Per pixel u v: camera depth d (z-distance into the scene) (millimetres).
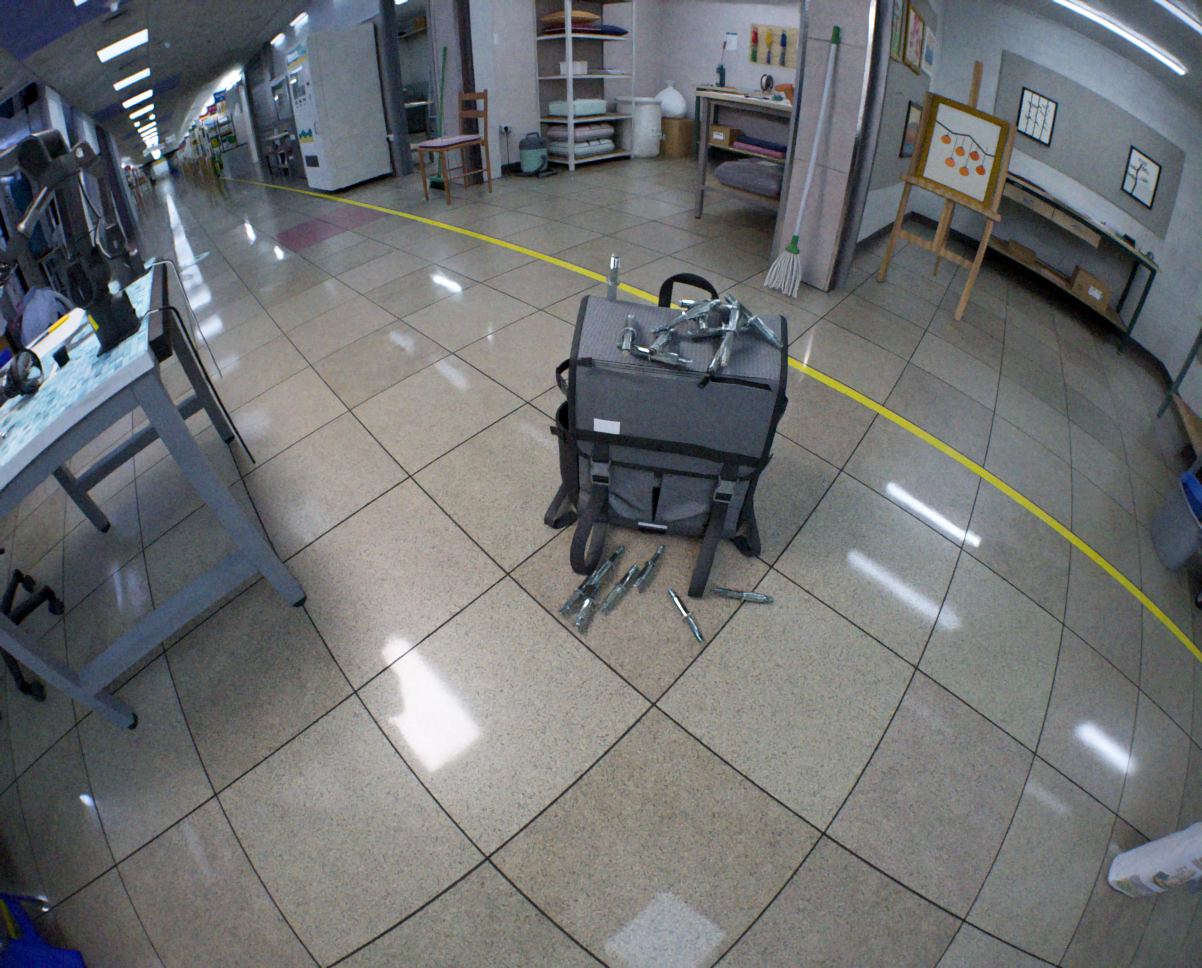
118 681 807
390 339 1848
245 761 747
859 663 912
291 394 1621
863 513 1201
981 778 671
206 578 814
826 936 520
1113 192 1784
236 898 526
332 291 2253
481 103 3246
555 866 668
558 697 902
